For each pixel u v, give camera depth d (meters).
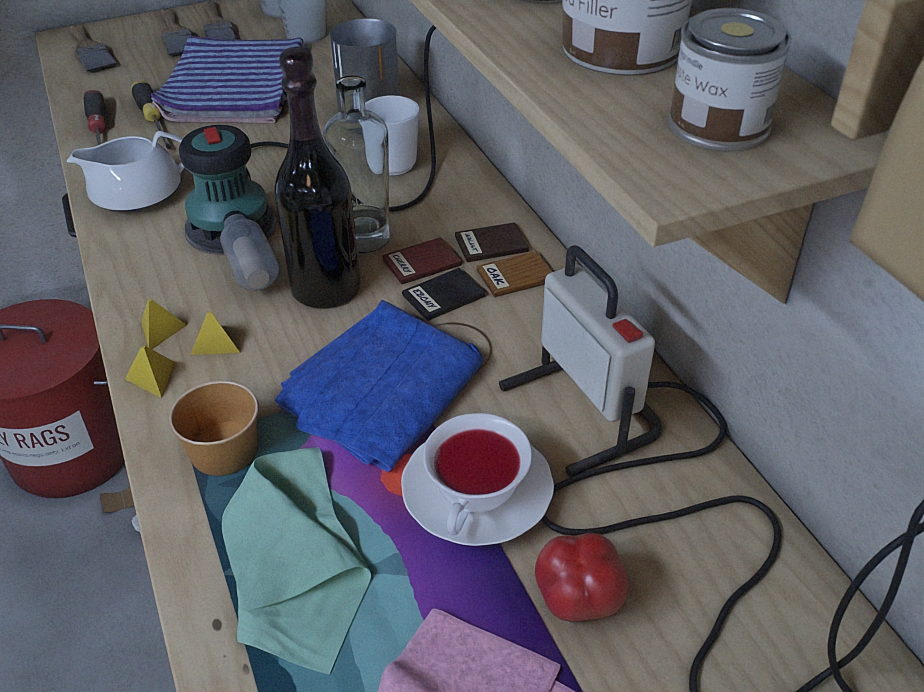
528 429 1.008
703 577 0.869
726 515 0.921
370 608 0.845
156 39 1.737
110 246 1.257
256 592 0.843
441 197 1.338
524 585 0.865
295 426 0.997
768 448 0.939
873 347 0.758
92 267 1.224
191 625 0.835
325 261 1.106
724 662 0.805
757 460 0.964
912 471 0.754
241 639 0.814
